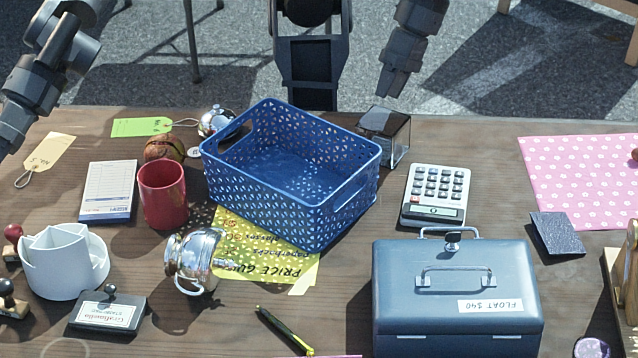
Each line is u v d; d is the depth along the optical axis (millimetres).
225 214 1681
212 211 1688
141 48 3502
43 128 1894
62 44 1491
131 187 1728
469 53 3415
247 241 1626
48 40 1491
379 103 3191
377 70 3345
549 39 3475
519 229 1631
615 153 1782
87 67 1543
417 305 1384
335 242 1619
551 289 1521
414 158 1788
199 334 1469
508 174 1745
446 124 1867
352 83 3287
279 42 1933
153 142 1725
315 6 1934
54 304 1525
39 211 1701
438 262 1450
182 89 3288
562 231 1607
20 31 3628
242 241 1627
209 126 1821
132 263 1593
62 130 1887
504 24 3564
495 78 3288
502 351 1397
